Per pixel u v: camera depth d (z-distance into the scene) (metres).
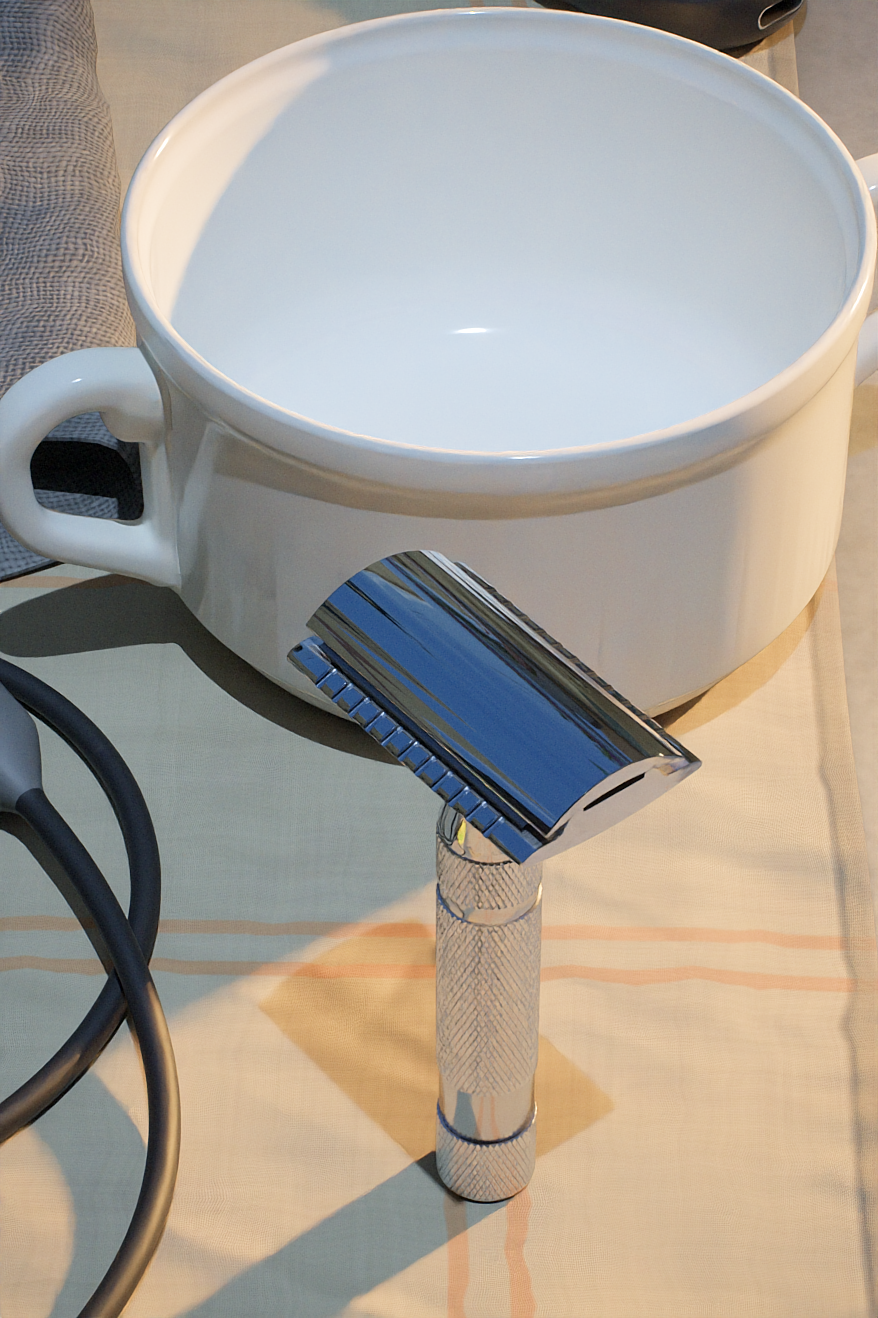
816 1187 0.503
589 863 0.543
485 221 0.610
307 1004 0.524
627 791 0.436
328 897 0.538
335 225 0.603
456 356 0.615
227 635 0.557
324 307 0.611
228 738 0.561
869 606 0.585
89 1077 0.514
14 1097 0.506
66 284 0.620
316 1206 0.499
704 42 0.680
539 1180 0.502
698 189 0.593
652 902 0.538
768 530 0.543
